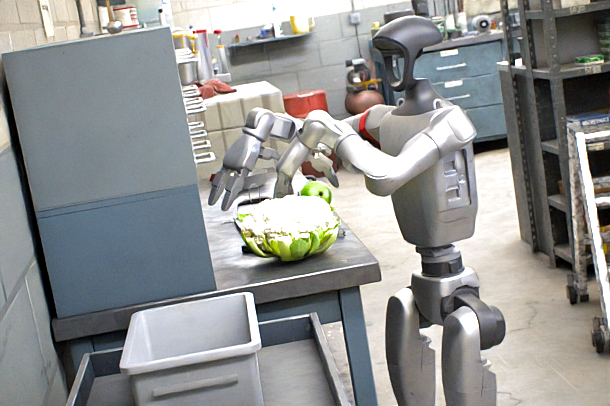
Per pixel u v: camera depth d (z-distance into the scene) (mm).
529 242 5504
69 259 1956
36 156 1919
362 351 2065
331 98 8899
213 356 1532
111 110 1922
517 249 5458
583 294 4448
